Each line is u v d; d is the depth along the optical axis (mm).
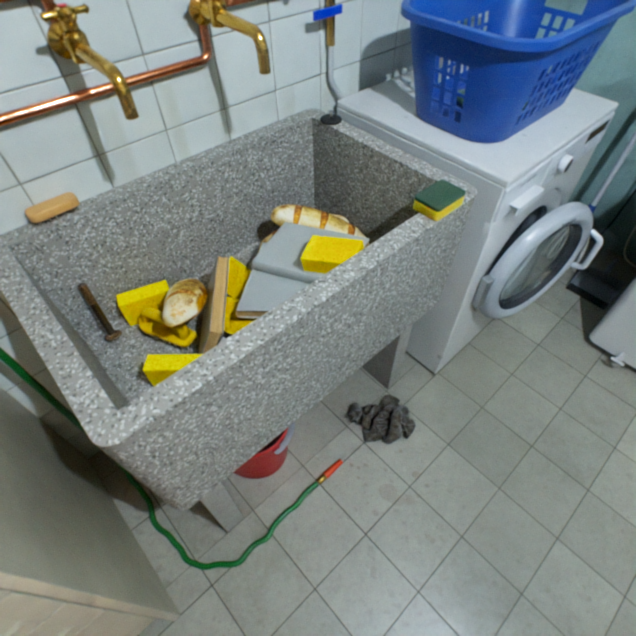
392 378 1493
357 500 1289
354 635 1073
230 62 930
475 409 1490
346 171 1146
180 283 975
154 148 923
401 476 1337
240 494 1297
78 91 747
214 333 869
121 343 1020
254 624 1086
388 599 1124
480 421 1460
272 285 969
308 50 1052
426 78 998
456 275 1203
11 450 785
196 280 1032
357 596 1128
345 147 1098
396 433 1365
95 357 978
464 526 1243
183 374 610
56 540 698
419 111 1089
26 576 538
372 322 915
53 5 651
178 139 950
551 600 1124
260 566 1172
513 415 1476
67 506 862
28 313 681
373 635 1074
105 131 832
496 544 1212
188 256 1107
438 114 1042
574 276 1887
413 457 1377
